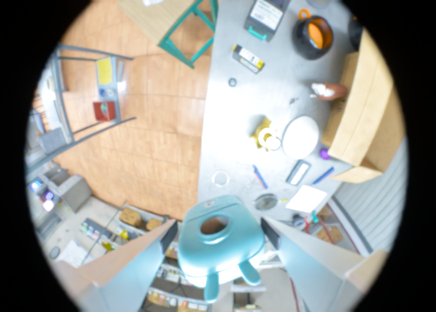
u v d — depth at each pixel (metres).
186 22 0.709
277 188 0.458
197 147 1.337
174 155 1.419
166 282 1.432
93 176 1.908
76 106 1.122
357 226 0.770
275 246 0.061
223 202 0.118
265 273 1.754
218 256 0.061
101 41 0.720
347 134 0.179
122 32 0.709
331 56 0.199
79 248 1.238
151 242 0.051
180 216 2.088
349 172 0.223
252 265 0.057
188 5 0.286
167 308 1.109
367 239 0.607
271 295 1.405
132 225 1.799
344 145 0.191
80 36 0.620
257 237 0.067
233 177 0.448
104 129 0.800
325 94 0.205
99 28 0.632
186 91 1.041
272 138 0.256
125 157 1.520
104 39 0.714
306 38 0.164
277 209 0.526
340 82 0.225
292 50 0.221
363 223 0.712
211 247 0.065
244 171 0.430
